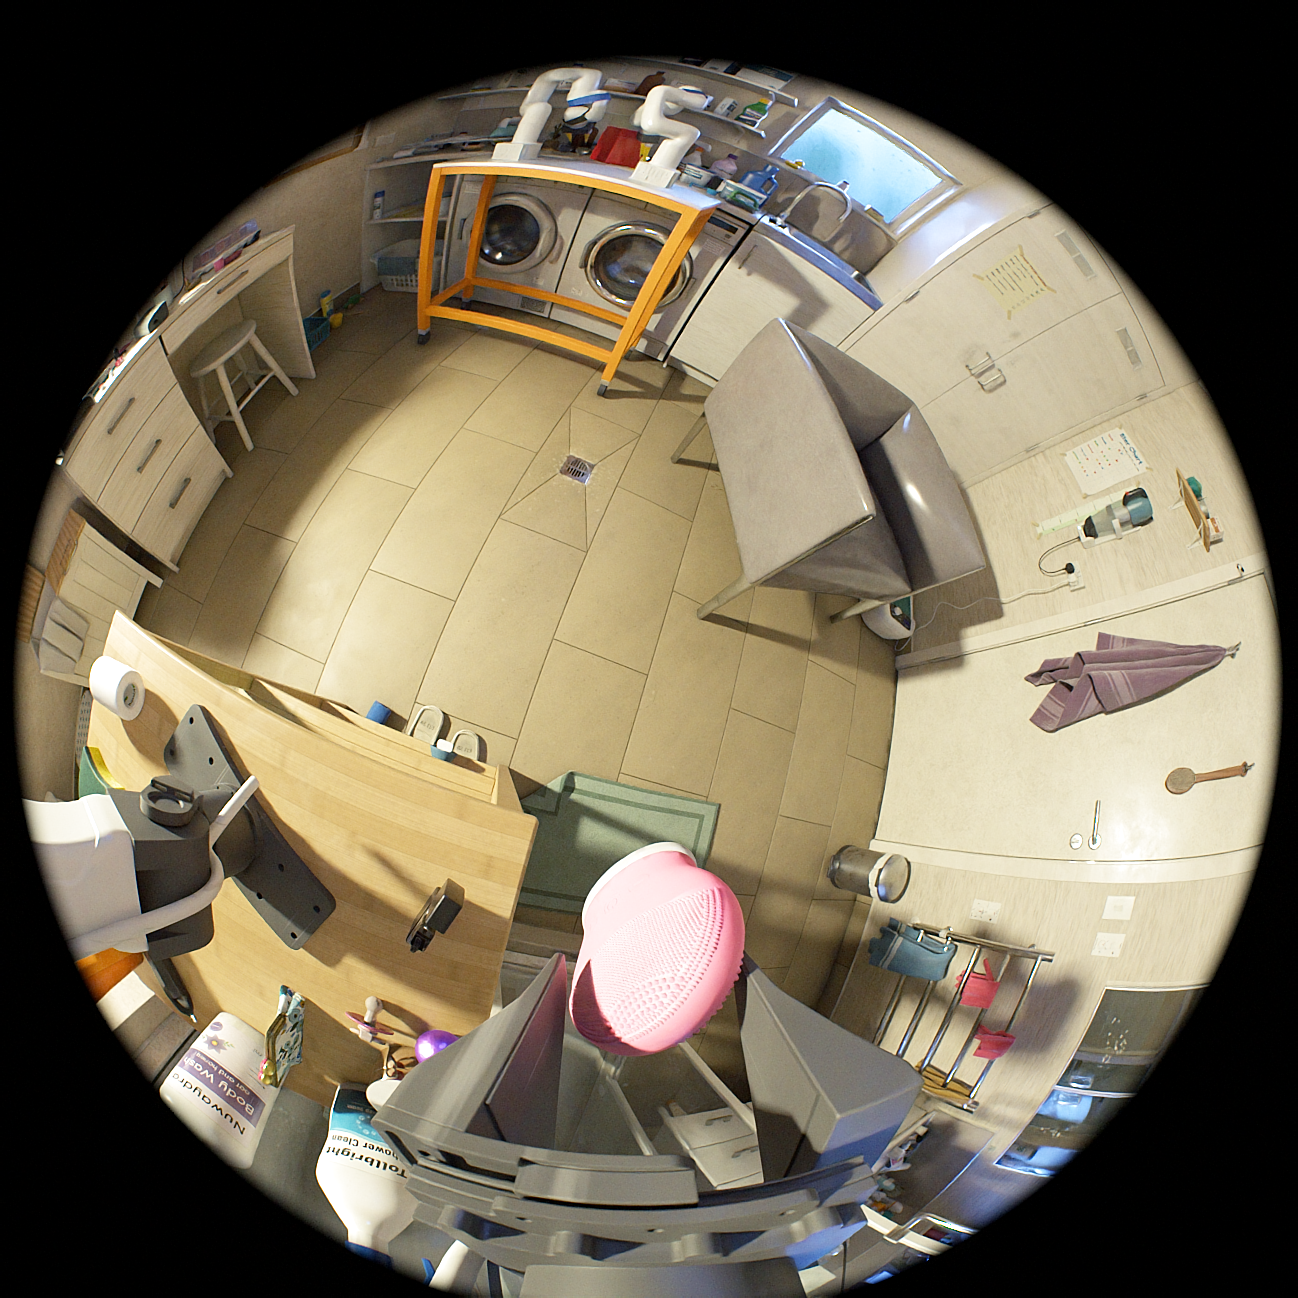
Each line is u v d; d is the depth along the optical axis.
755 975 0.091
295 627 0.807
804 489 0.748
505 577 1.064
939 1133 0.397
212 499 0.658
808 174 0.475
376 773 0.227
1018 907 0.742
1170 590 0.372
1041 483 0.953
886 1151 0.388
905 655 1.626
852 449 0.631
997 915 0.798
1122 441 0.450
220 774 0.164
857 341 0.986
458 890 0.193
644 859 0.151
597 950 0.116
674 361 1.423
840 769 1.436
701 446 1.416
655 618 1.221
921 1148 0.393
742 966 0.098
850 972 1.233
